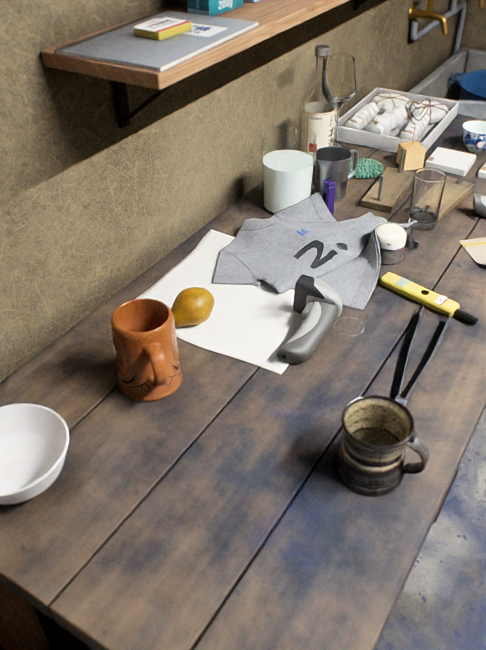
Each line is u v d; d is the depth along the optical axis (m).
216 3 1.006
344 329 1.086
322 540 0.773
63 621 0.709
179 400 0.962
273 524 0.792
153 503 0.818
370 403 0.834
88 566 0.750
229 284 1.192
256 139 1.482
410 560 0.750
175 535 0.781
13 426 0.873
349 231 1.292
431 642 1.454
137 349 0.899
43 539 0.779
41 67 0.894
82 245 1.091
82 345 1.063
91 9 0.936
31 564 0.753
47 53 0.874
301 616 0.700
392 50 2.043
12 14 0.826
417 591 1.552
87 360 1.034
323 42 1.611
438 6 2.295
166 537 0.779
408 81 2.278
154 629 0.690
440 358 1.026
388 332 1.078
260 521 0.795
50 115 0.937
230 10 1.042
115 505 0.817
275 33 0.995
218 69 1.261
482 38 2.623
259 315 1.118
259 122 1.468
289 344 1.004
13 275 0.978
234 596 0.719
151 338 0.892
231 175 1.439
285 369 1.011
